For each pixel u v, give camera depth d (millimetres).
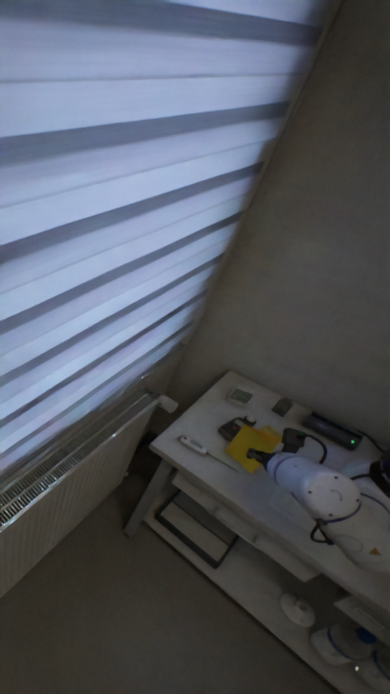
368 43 905
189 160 982
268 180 1179
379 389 1188
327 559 947
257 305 1368
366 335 1154
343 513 705
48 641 1409
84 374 1155
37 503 1025
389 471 760
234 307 1437
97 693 1290
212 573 1443
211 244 1181
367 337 1154
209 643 1401
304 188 1118
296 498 772
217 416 1340
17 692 1294
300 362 1337
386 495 764
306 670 1336
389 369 1146
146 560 1640
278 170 1148
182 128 938
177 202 1054
